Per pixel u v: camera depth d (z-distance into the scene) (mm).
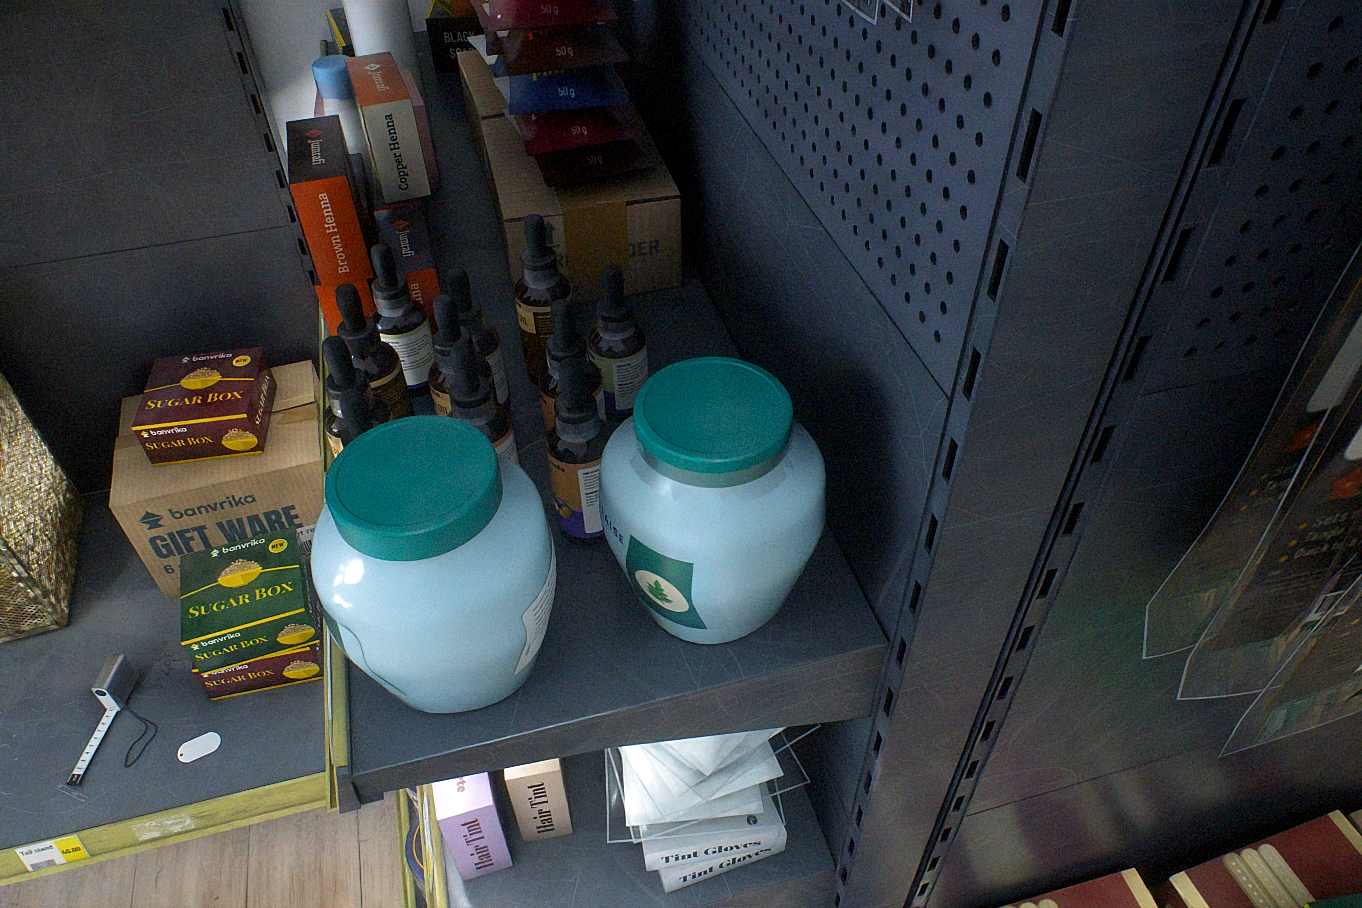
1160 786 769
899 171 420
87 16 1059
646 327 756
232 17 1100
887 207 440
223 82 1142
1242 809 874
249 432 1240
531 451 657
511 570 449
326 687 561
